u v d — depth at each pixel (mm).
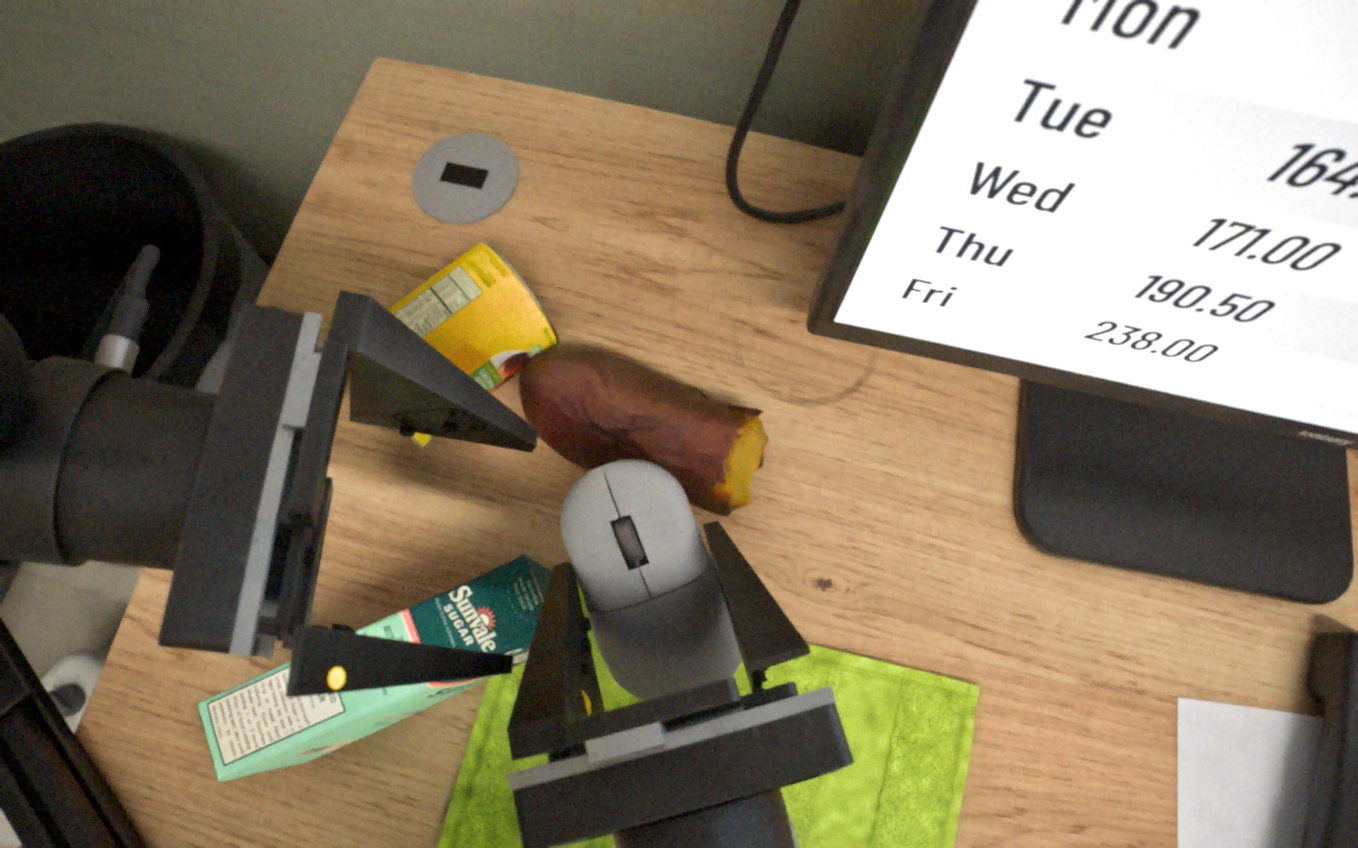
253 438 206
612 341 491
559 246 511
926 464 470
